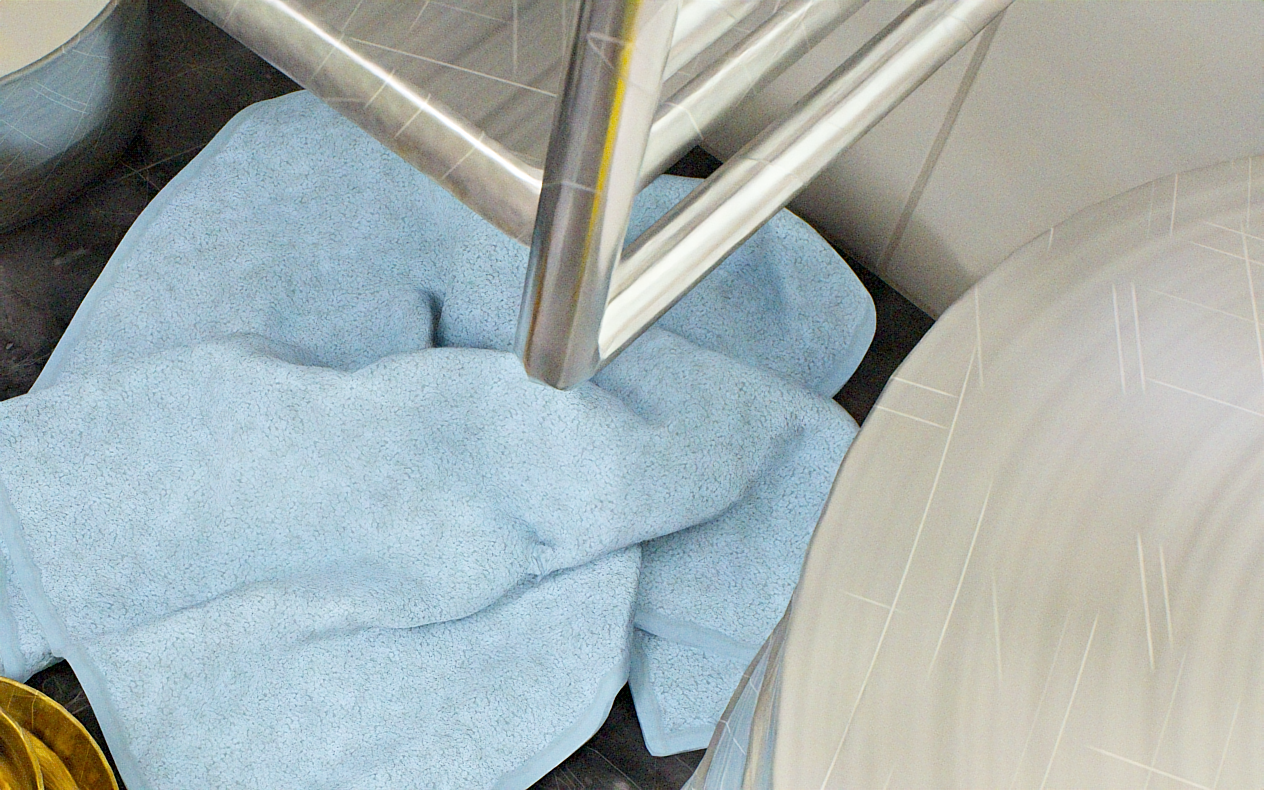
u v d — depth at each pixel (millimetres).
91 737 437
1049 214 464
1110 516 213
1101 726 201
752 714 257
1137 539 211
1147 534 211
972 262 501
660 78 155
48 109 506
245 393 484
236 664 472
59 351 530
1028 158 455
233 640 468
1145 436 218
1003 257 490
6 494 505
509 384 467
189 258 539
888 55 218
